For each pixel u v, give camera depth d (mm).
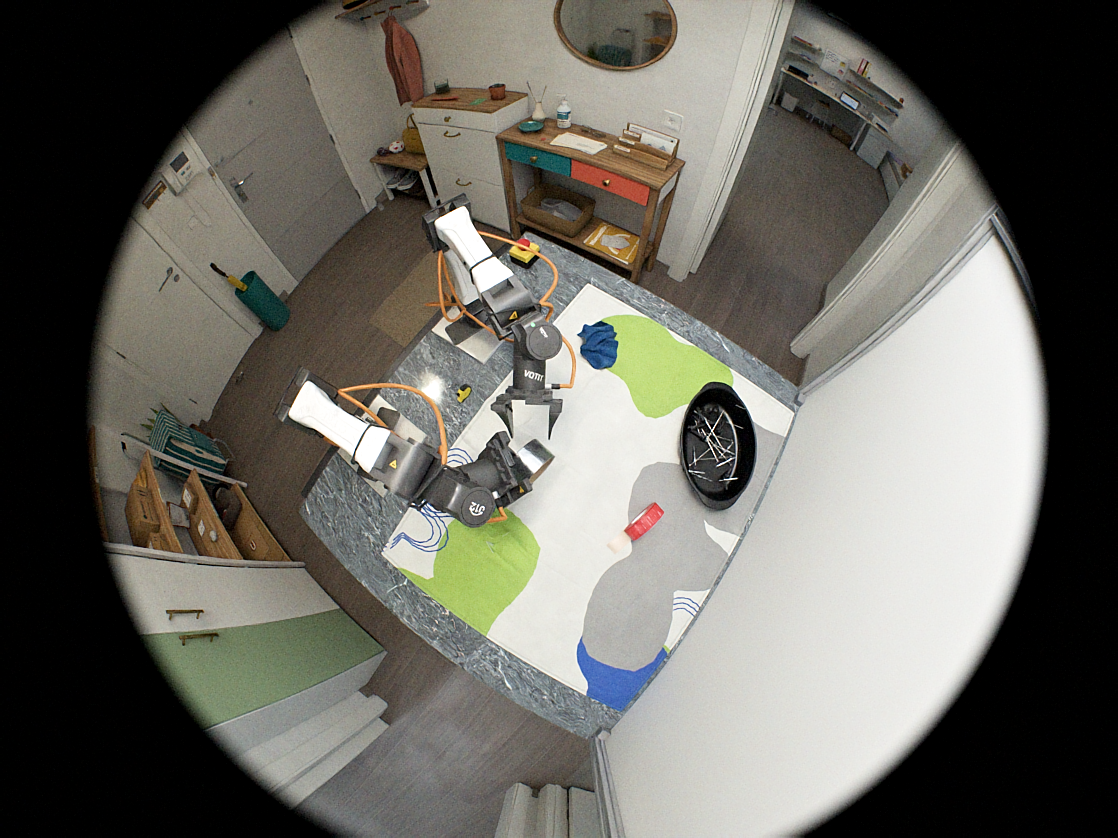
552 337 543
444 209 2232
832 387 778
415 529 839
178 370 1300
